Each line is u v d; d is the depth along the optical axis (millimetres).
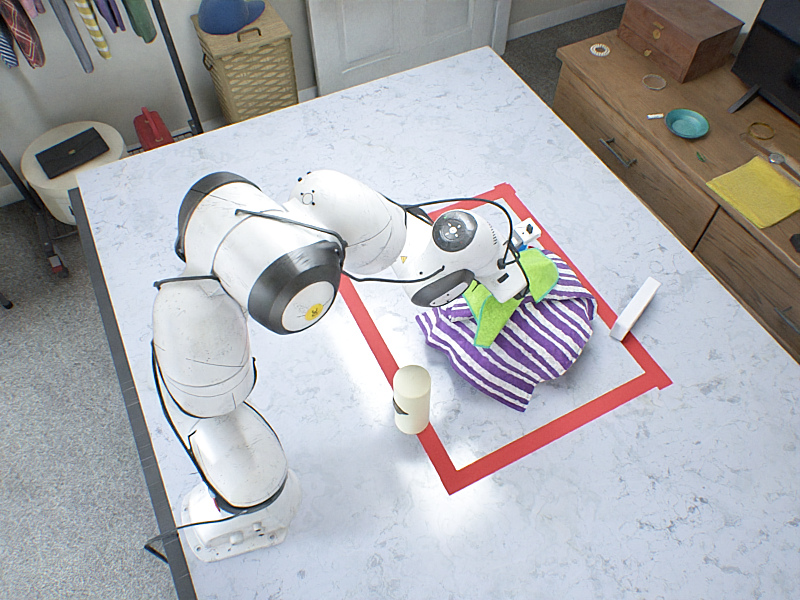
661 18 1750
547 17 3326
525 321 1253
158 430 1262
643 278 1475
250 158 1709
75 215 1597
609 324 1402
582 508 1172
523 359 1243
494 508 1172
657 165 1726
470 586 1096
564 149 1726
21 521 1907
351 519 1162
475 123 1788
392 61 2866
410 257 1009
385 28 2717
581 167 1686
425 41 2888
